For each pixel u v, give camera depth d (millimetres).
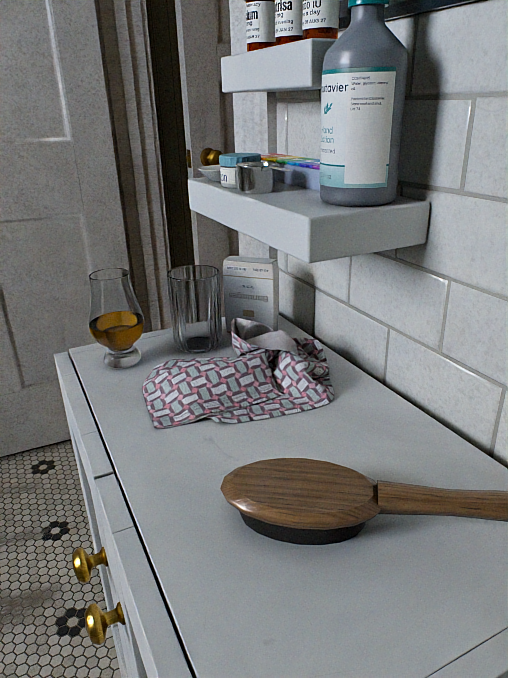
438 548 366
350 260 619
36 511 1533
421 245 505
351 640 305
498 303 438
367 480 383
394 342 573
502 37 385
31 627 1191
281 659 296
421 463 451
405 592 334
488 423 476
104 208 1604
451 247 471
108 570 545
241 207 539
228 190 571
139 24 1506
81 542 1420
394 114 435
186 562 360
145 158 1649
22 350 1671
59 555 1380
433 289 503
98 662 1113
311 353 623
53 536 1442
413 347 547
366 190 453
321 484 380
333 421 513
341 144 444
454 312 484
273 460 407
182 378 556
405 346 558
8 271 1566
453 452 464
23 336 1656
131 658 496
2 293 1581
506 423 457
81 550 517
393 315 565
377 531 381
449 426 523
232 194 554
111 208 1612
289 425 509
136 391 577
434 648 299
